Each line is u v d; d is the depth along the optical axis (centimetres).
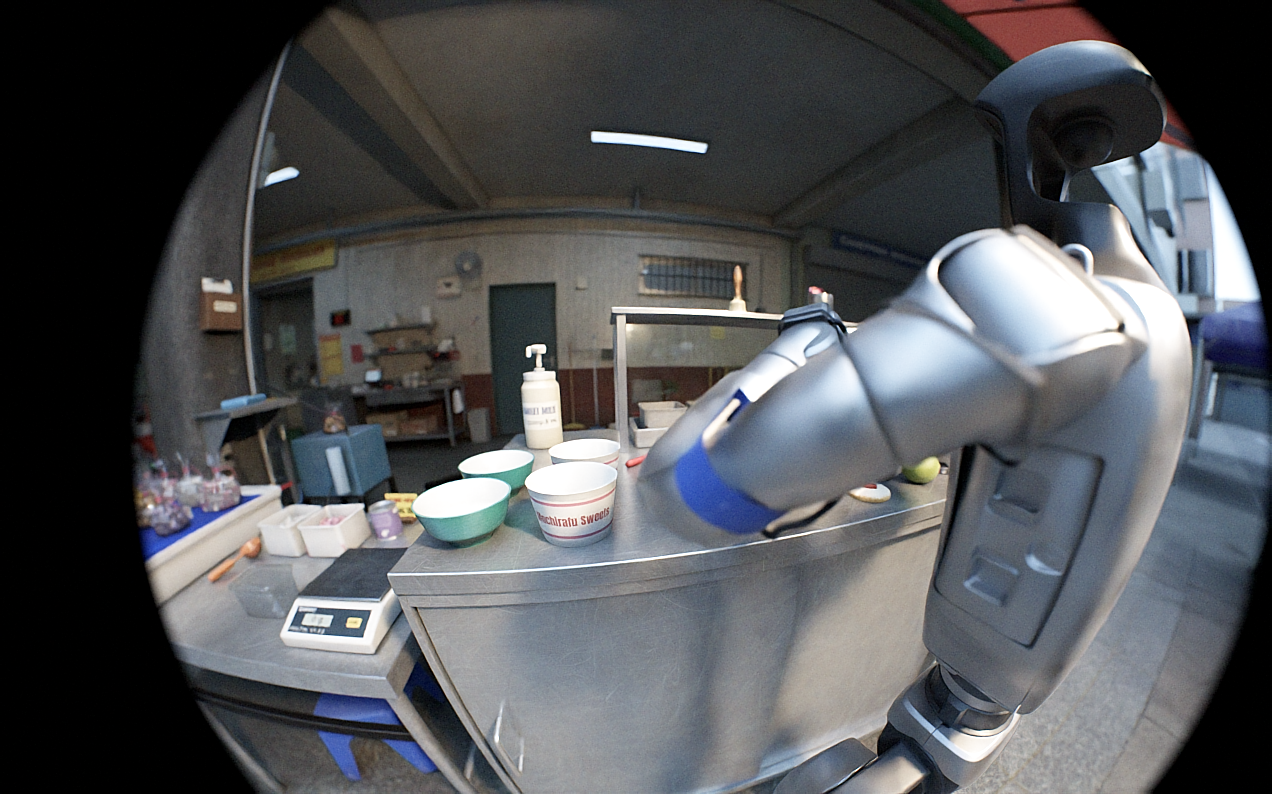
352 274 321.4
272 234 255.5
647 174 351.0
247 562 42.6
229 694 44.2
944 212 372.8
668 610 40.4
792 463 13.7
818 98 205.8
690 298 472.2
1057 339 7.8
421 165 219.7
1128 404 9.1
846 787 21.2
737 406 21.0
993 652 15.7
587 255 418.1
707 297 474.7
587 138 266.4
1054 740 56.7
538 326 431.7
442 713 75.5
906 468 57.4
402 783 50.2
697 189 394.6
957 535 18.6
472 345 400.9
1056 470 12.8
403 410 374.7
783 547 41.6
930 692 24.7
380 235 322.5
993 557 16.3
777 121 244.1
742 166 332.1
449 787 54.1
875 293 555.9
